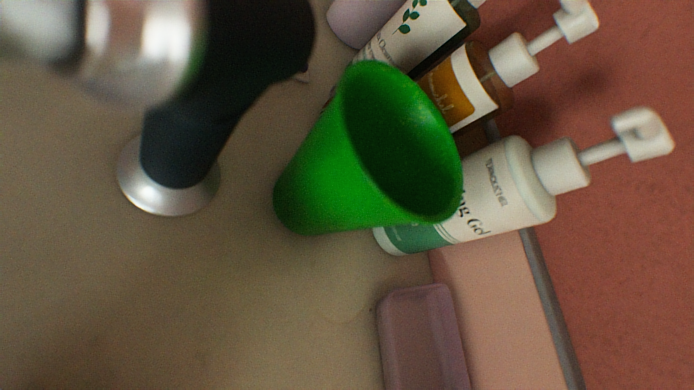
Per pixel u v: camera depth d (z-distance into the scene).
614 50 0.185
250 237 0.174
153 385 0.121
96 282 0.122
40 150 0.125
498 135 0.239
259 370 0.150
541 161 0.152
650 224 0.164
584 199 0.192
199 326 0.141
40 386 0.101
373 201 0.112
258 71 0.071
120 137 0.148
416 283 0.251
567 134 0.204
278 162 0.206
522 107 0.232
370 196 0.110
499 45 0.178
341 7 0.290
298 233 0.188
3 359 0.098
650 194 0.166
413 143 0.169
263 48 0.066
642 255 0.166
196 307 0.143
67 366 0.107
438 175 0.156
